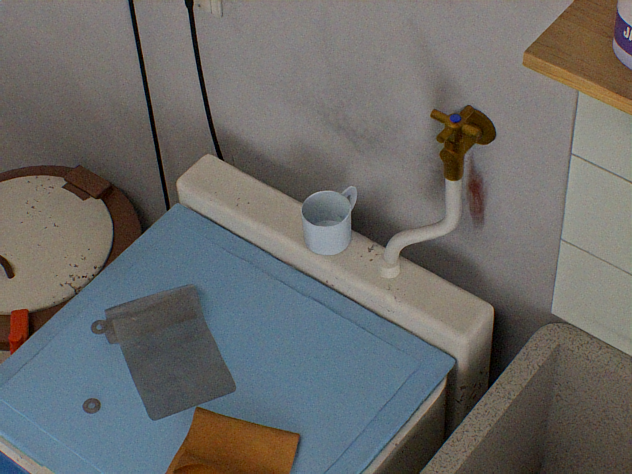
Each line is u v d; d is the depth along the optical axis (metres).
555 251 1.734
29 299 2.123
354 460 1.670
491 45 1.568
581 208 1.637
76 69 2.218
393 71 1.712
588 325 1.774
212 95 2.010
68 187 2.278
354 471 1.660
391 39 1.674
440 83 1.669
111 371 1.771
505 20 1.527
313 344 1.787
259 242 1.910
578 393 1.827
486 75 1.607
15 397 1.749
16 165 2.605
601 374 1.768
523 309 1.857
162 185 2.221
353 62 1.751
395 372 1.751
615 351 1.768
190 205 1.969
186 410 1.725
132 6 1.942
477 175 1.737
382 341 1.785
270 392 1.739
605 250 1.658
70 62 2.216
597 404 1.815
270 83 1.897
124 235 2.227
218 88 1.988
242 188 1.938
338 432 1.694
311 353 1.777
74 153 2.414
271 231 1.883
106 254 2.185
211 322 1.818
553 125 1.588
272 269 1.880
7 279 2.148
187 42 1.962
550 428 1.922
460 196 1.698
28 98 2.394
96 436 1.704
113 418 1.721
